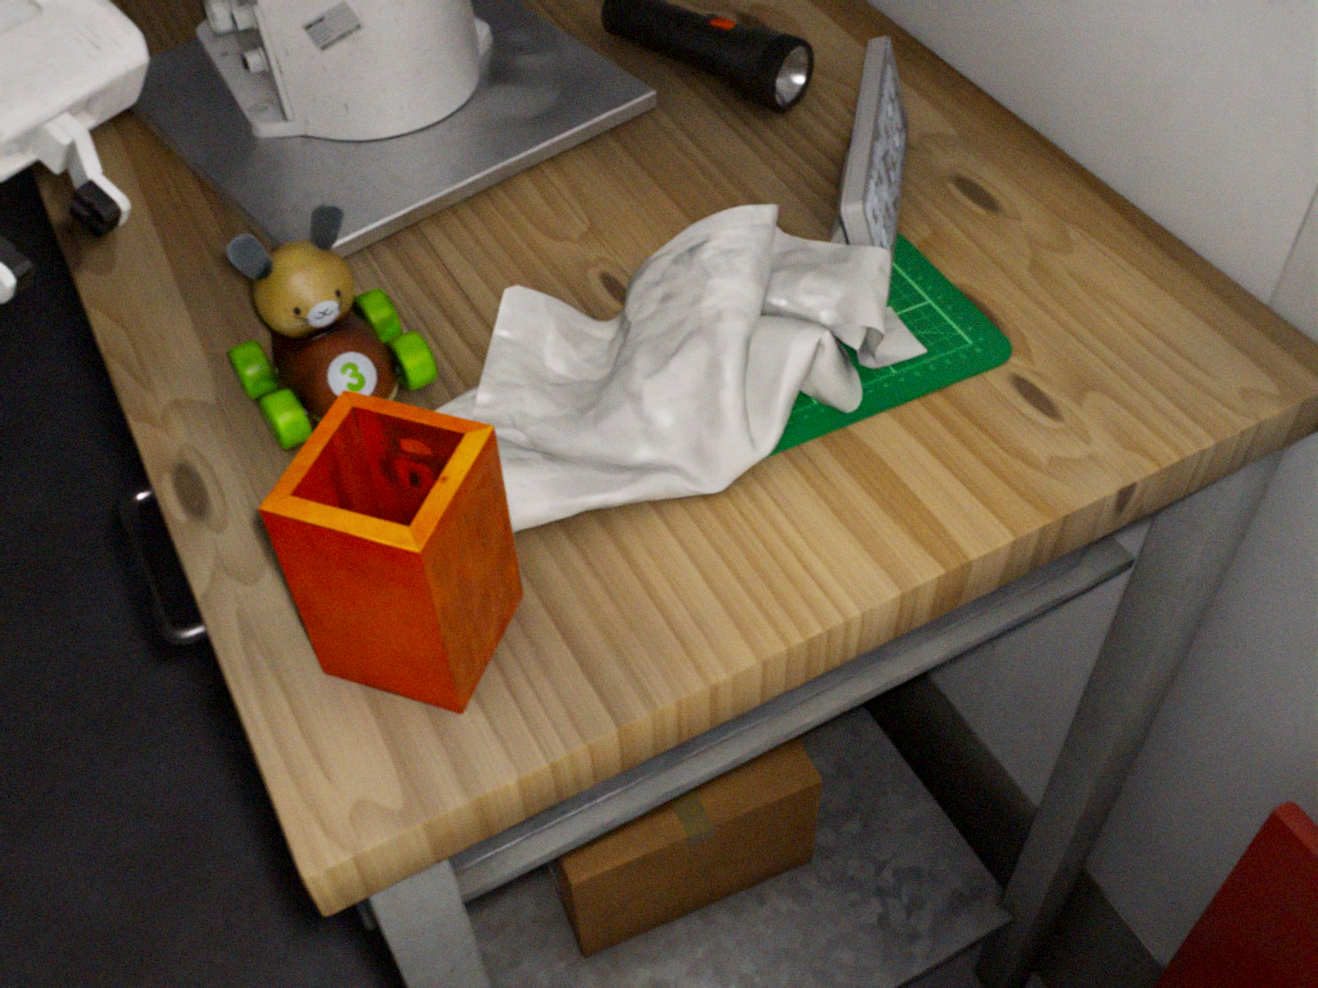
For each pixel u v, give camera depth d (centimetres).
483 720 58.2
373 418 55.0
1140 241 78.9
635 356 68.4
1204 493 77.4
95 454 191.7
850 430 69.2
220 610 62.6
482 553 56.0
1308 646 83.2
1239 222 75.1
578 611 61.9
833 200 82.4
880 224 74.2
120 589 175.1
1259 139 71.6
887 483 66.7
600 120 86.9
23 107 54.3
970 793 135.7
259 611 62.5
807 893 126.3
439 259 79.6
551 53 92.2
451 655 55.3
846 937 123.3
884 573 62.9
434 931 64.1
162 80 91.3
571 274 78.3
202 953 142.0
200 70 92.0
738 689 60.5
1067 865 112.9
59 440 193.8
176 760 157.7
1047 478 66.6
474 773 56.4
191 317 76.7
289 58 82.6
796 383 66.2
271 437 70.0
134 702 163.3
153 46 96.9
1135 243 78.8
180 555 65.0
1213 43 71.9
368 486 58.0
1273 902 88.2
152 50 96.5
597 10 98.6
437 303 76.9
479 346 74.3
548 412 70.1
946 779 139.7
